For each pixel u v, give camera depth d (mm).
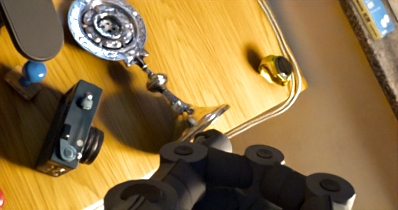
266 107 816
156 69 692
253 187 164
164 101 682
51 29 508
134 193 129
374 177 891
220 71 774
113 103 628
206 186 174
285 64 805
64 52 606
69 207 546
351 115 882
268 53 868
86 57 624
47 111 566
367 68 827
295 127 992
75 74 606
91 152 535
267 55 864
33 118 553
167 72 703
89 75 618
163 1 744
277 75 793
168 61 711
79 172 567
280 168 157
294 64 894
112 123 617
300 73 909
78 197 556
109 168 594
